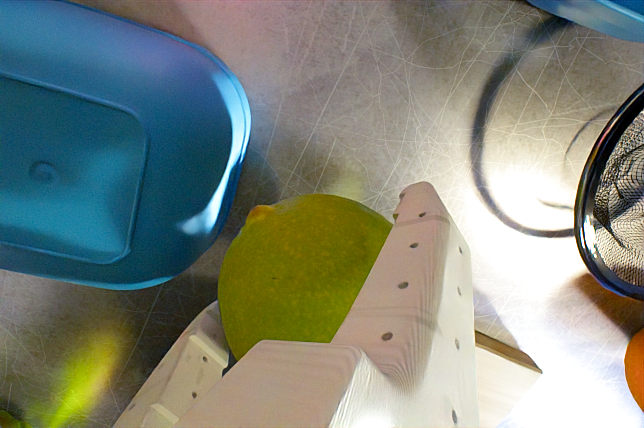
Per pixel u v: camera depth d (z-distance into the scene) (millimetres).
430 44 139
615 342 210
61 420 173
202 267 157
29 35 86
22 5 90
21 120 88
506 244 176
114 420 177
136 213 99
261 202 151
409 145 152
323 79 138
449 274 55
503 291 185
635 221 182
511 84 149
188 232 112
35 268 103
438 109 148
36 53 86
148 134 93
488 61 145
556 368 210
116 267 105
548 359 207
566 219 176
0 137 89
